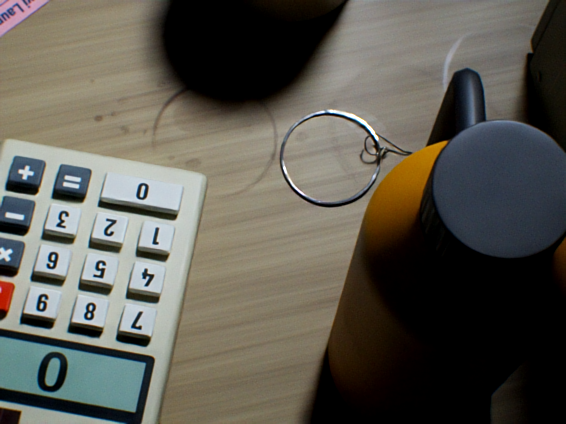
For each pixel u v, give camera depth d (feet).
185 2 2.575
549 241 1.555
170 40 2.554
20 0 2.563
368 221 1.766
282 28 2.566
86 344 2.323
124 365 2.312
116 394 2.294
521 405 2.388
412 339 1.756
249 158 2.496
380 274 1.737
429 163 1.731
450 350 1.737
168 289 2.362
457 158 1.579
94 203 2.410
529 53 2.567
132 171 2.433
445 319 1.702
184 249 2.388
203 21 2.566
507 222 1.560
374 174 2.487
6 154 2.434
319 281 2.438
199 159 2.493
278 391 2.383
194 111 2.517
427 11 2.584
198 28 2.562
